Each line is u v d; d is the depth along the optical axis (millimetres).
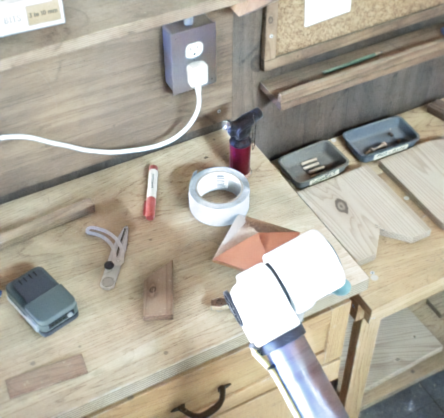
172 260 1366
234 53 1528
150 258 1388
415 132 1797
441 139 1797
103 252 1399
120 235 1423
